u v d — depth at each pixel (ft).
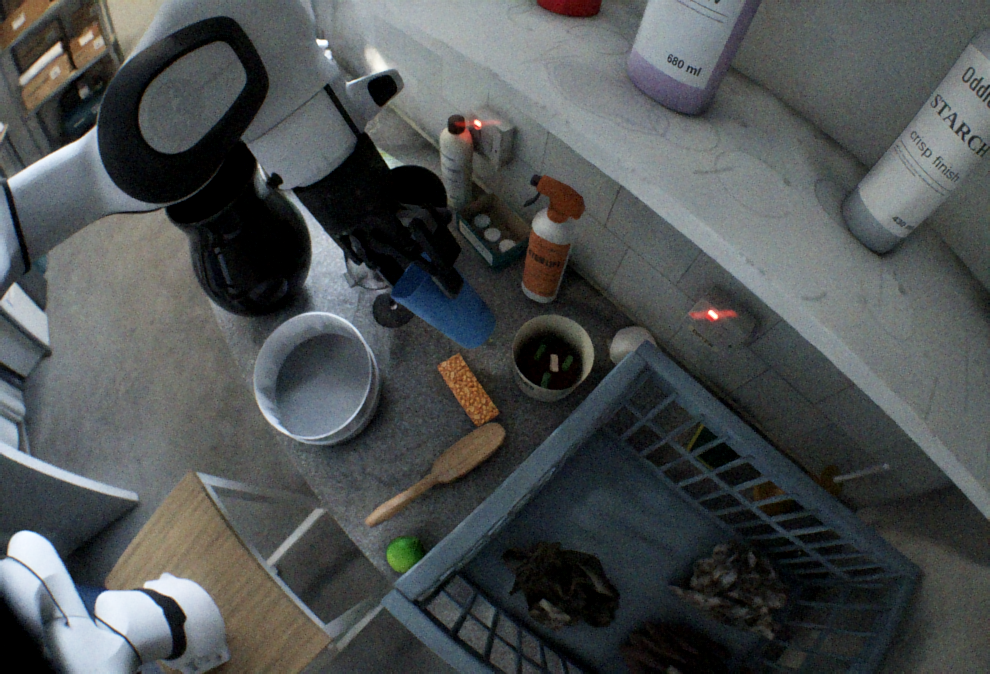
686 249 1.905
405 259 1.059
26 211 0.245
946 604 0.877
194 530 1.209
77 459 2.151
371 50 2.853
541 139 2.139
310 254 1.924
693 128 0.965
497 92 0.955
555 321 2.137
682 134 0.937
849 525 1.233
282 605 1.196
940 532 1.264
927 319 0.806
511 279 2.468
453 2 1.130
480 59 0.945
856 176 1.076
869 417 1.642
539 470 1.183
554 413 2.075
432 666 2.840
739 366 2.107
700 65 0.866
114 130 0.318
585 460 1.953
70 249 3.606
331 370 1.885
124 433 2.866
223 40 0.454
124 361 3.370
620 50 1.129
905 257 0.919
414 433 1.839
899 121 0.988
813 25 1.008
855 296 0.777
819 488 1.312
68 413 2.389
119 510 2.159
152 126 0.375
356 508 1.548
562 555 1.553
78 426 2.421
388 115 3.049
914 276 0.885
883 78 0.953
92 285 3.598
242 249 1.453
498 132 2.150
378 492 1.625
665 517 1.854
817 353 1.688
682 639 1.223
